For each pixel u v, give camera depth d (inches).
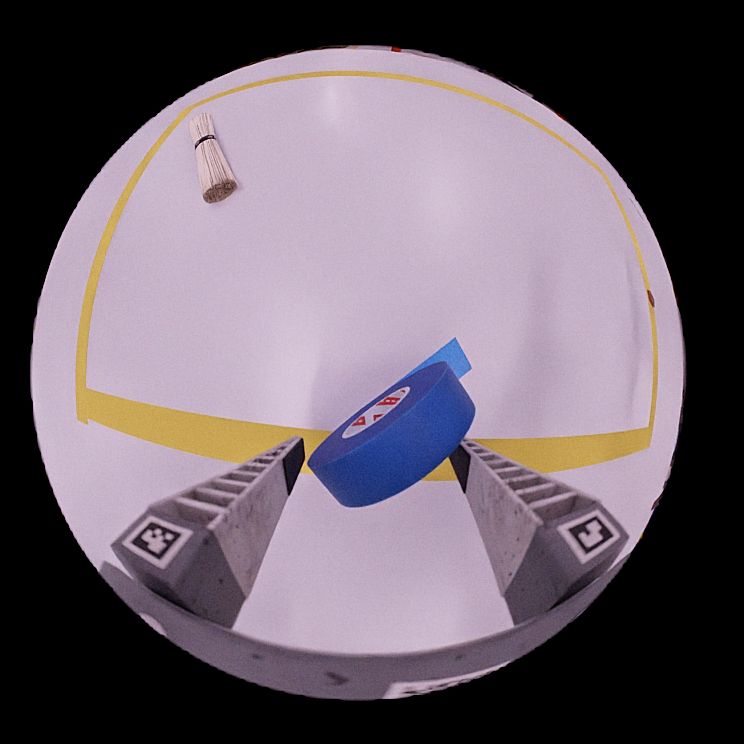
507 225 7.68
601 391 7.86
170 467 7.41
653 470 8.24
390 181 7.55
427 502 7.66
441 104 7.58
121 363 7.32
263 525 3.13
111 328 7.29
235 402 7.48
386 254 7.57
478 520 3.34
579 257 7.79
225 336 7.45
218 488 3.09
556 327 7.75
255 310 7.47
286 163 7.44
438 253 7.61
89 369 7.25
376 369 7.58
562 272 7.76
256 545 2.81
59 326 7.08
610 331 7.86
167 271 7.36
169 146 7.20
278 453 4.42
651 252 8.17
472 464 3.88
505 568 2.19
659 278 8.19
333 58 7.35
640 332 7.97
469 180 7.63
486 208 7.65
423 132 7.57
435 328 7.62
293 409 7.53
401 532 7.65
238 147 7.36
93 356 7.25
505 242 7.68
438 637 7.78
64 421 7.15
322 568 7.59
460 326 7.64
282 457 4.18
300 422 7.54
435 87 7.57
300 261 7.50
